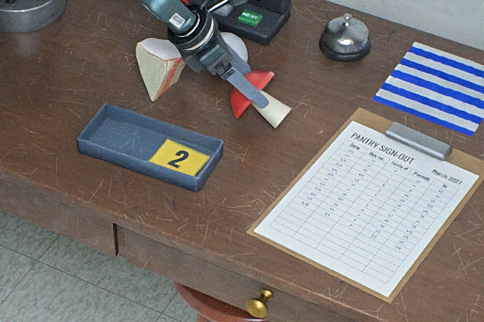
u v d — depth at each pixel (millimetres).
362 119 1988
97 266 2759
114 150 1892
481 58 2102
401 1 2139
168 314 2669
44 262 2765
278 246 1799
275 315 1872
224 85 2045
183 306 2685
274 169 1912
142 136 1952
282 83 2051
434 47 2121
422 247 1800
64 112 1994
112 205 1855
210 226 1828
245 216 1843
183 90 2035
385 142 1950
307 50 2110
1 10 2100
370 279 1757
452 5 2095
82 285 2721
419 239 1811
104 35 2129
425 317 1717
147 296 2703
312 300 1756
